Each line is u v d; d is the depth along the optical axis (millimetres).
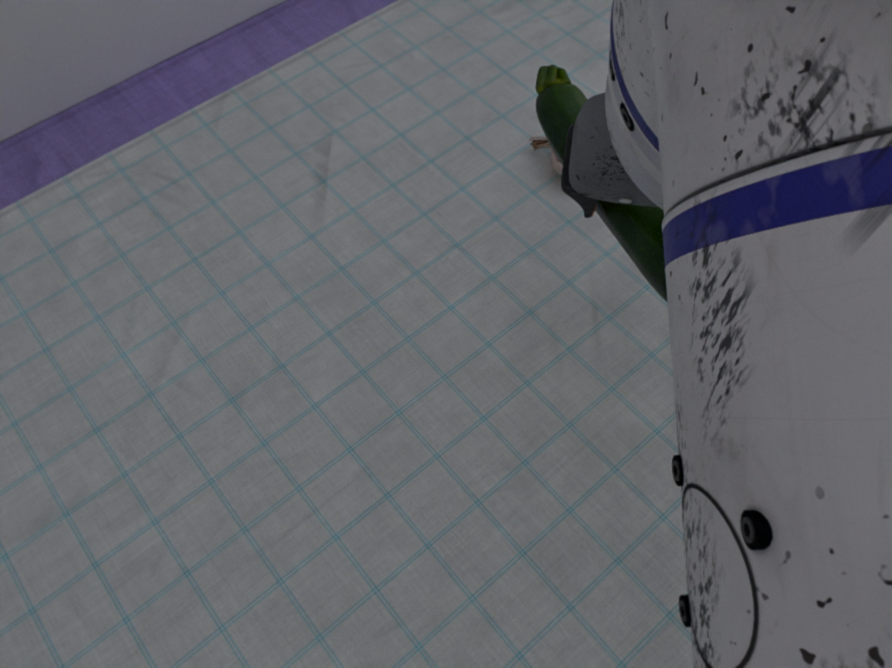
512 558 468
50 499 493
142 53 705
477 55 722
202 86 706
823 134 90
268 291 579
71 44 653
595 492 489
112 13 659
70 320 568
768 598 98
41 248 605
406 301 572
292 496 491
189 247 603
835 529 89
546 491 490
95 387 537
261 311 569
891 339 84
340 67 716
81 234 612
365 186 635
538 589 458
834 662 89
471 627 447
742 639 104
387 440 511
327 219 616
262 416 522
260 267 591
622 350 546
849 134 87
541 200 623
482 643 442
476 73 708
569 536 475
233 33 747
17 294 581
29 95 659
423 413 522
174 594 460
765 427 98
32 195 636
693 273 113
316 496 491
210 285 583
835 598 89
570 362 541
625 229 406
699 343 112
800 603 93
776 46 95
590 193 302
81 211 625
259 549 473
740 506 103
